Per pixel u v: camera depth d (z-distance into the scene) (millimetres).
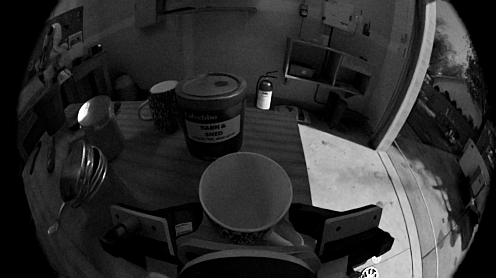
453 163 1480
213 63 1639
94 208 102
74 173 83
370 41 1191
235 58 1588
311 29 1276
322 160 1319
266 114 397
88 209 95
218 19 1289
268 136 334
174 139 301
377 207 70
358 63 1168
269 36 1393
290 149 311
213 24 1327
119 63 1570
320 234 72
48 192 98
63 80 494
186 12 1077
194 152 254
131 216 58
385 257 610
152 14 1081
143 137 295
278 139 330
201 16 1258
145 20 1116
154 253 53
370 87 1569
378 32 1080
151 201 196
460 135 2667
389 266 540
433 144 1919
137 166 238
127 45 1399
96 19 903
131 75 1575
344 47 1331
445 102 3904
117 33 1236
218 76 254
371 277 521
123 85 1441
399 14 738
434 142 1975
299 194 236
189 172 247
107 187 124
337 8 985
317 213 105
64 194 68
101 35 1172
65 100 627
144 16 1077
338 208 969
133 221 56
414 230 700
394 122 1205
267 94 1552
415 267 412
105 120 190
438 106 4651
